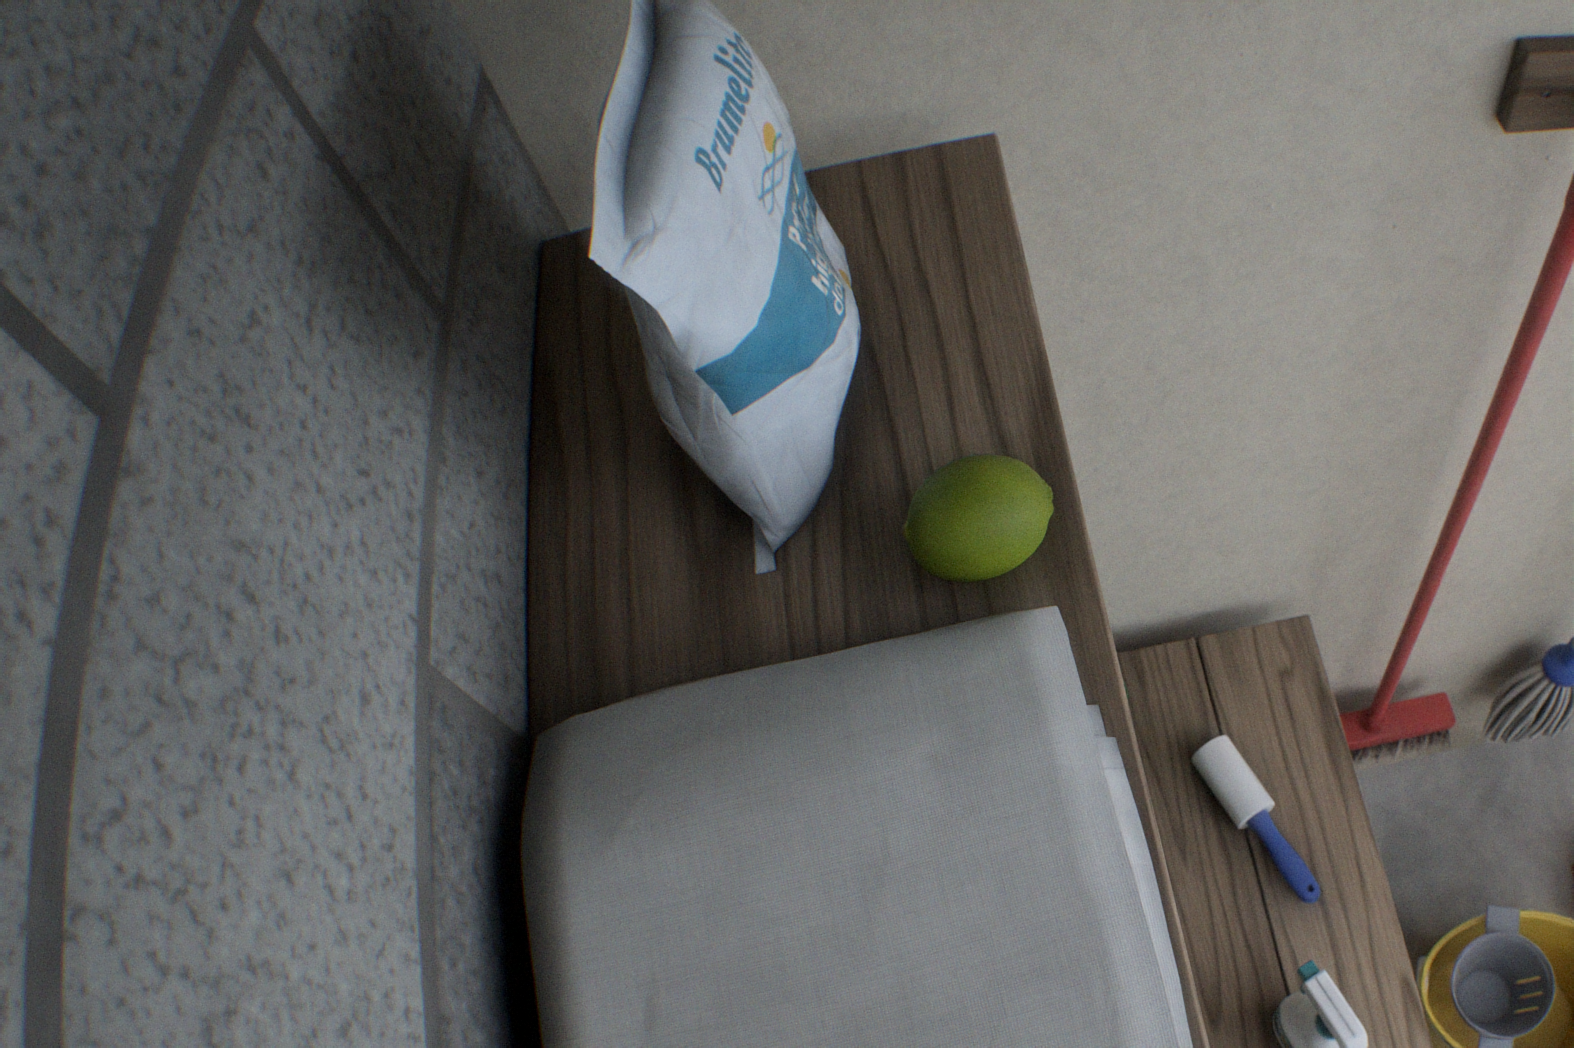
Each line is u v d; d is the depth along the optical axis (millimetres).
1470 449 1326
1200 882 1429
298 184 392
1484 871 2324
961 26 683
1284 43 751
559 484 615
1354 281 1012
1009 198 683
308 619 383
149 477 296
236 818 323
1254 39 743
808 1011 474
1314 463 1285
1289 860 1401
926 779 504
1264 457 1253
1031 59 721
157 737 289
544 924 477
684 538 603
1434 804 2368
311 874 360
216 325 335
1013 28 694
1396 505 1413
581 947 477
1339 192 903
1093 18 700
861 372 638
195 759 306
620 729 532
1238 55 754
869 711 519
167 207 306
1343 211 925
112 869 260
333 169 424
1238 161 850
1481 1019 2073
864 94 714
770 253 480
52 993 227
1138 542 1361
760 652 582
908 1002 476
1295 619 1544
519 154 652
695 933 483
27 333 239
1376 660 1863
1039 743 510
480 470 558
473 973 463
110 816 262
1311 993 1120
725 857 493
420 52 510
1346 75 788
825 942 484
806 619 588
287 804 353
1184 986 531
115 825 264
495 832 513
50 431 248
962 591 594
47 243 244
